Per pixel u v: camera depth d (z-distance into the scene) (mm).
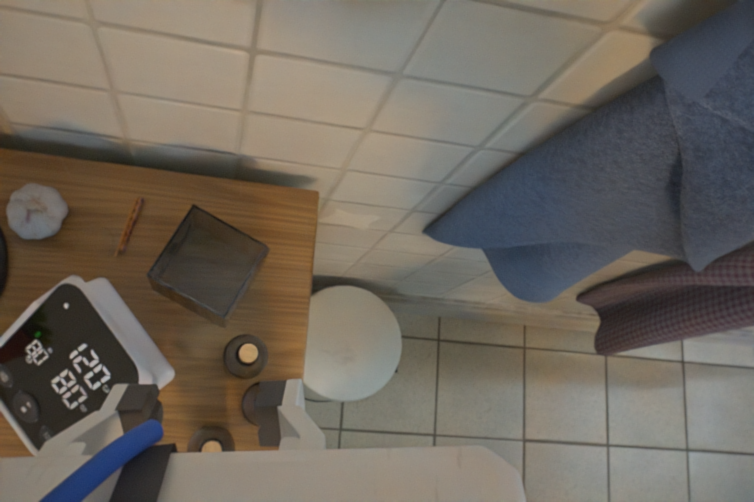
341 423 1469
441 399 1530
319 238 1003
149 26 469
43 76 552
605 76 496
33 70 543
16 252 646
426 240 977
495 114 568
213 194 702
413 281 1270
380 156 675
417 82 523
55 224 631
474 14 431
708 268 905
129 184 684
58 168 672
